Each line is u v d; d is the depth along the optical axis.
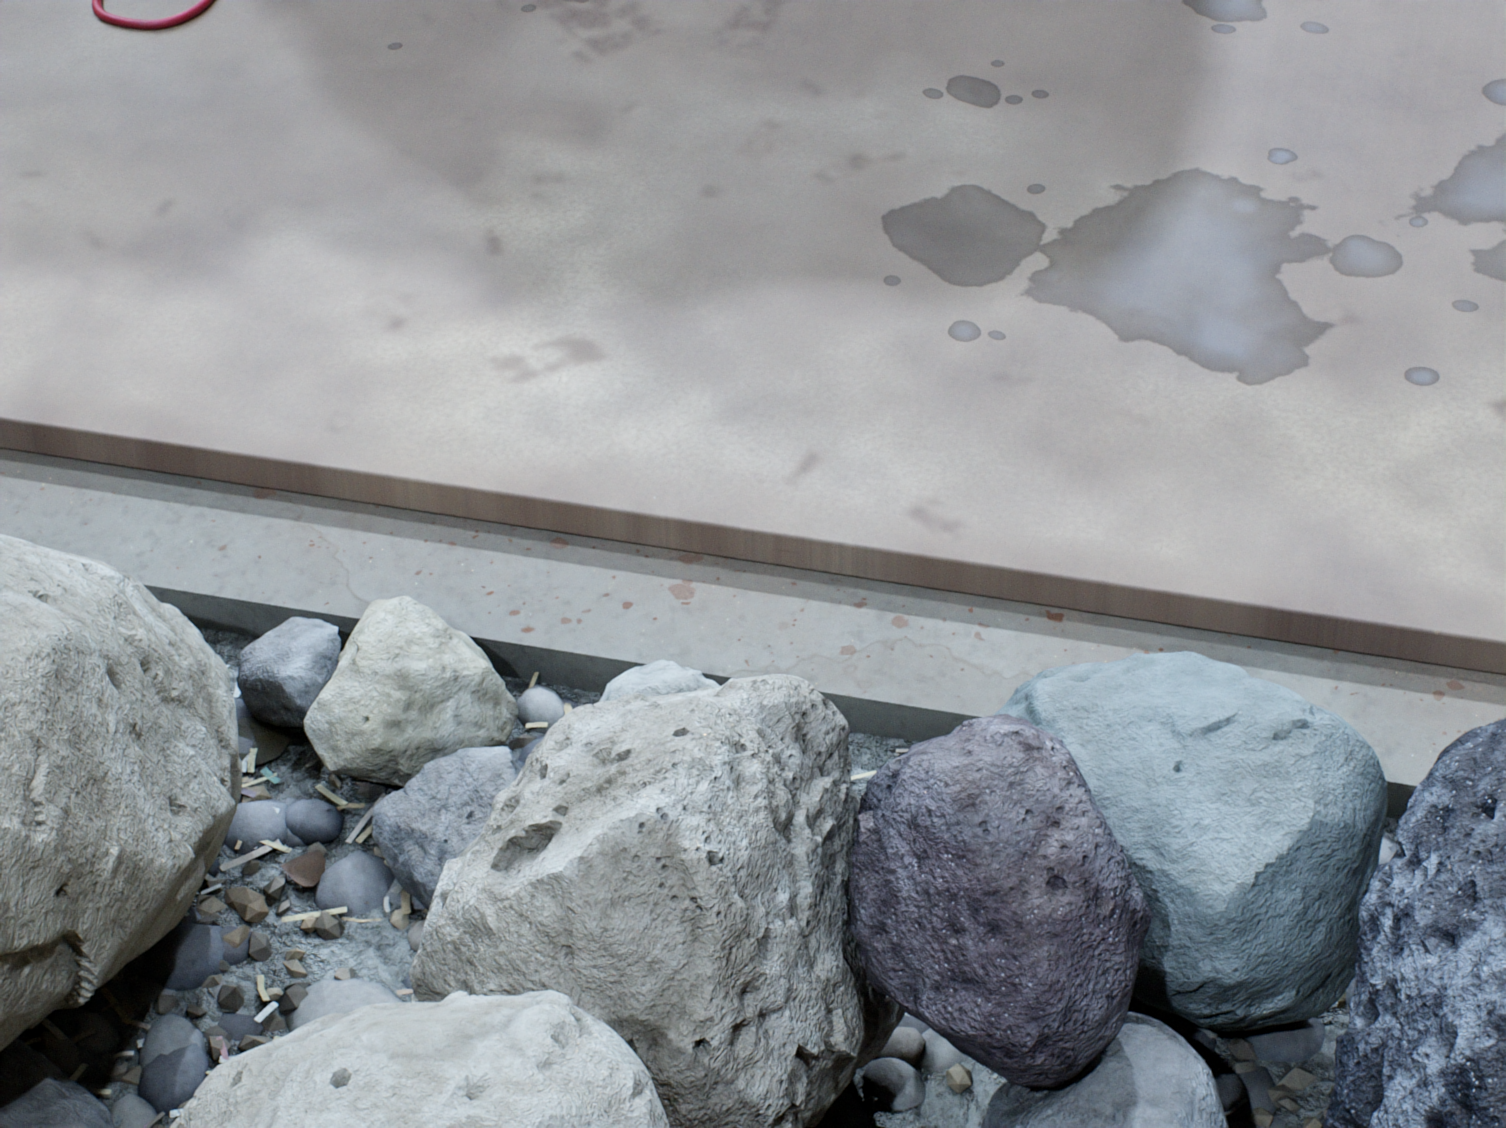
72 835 1.308
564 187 2.013
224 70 2.121
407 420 1.837
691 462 1.805
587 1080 1.162
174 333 1.903
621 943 1.302
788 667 1.711
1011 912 1.343
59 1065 1.543
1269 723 1.464
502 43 2.142
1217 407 1.835
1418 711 1.677
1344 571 1.727
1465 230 1.964
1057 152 2.034
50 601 1.418
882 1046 1.482
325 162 2.038
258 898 1.624
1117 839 1.451
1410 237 1.959
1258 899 1.431
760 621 1.739
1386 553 1.737
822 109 2.076
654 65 2.118
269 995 1.574
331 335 1.899
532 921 1.309
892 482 1.789
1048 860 1.347
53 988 1.316
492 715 1.664
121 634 1.455
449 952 1.336
